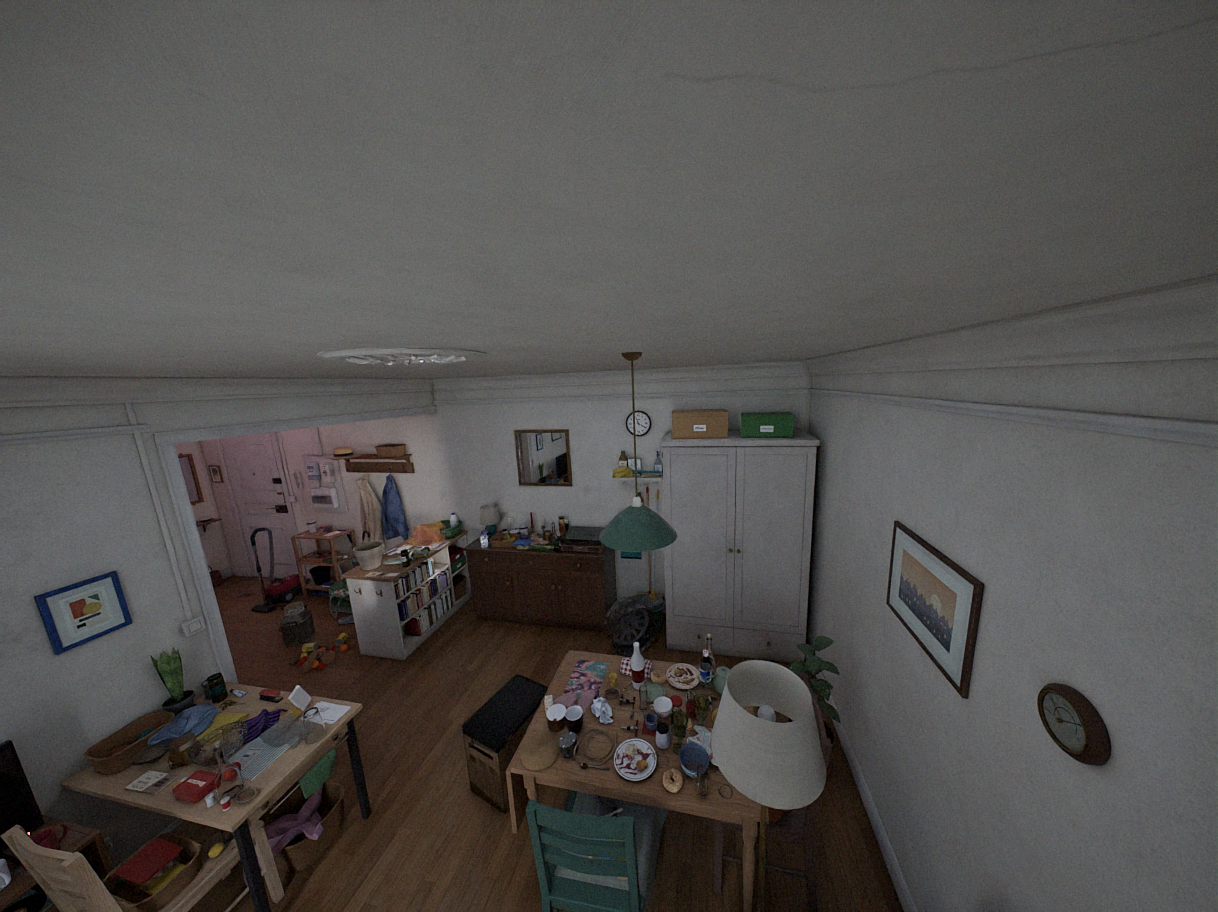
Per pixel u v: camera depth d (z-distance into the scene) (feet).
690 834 6.991
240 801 5.518
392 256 1.205
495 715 7.822
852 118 0.645
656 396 12.156
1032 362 3.565
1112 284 2.139
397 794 7.902
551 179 0.792
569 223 1.010
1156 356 2.600
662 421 12.315
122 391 6.490
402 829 7.274
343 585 15.123
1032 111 0.651
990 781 4.162
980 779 4.311
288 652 12.413
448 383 13.522
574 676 7.577
